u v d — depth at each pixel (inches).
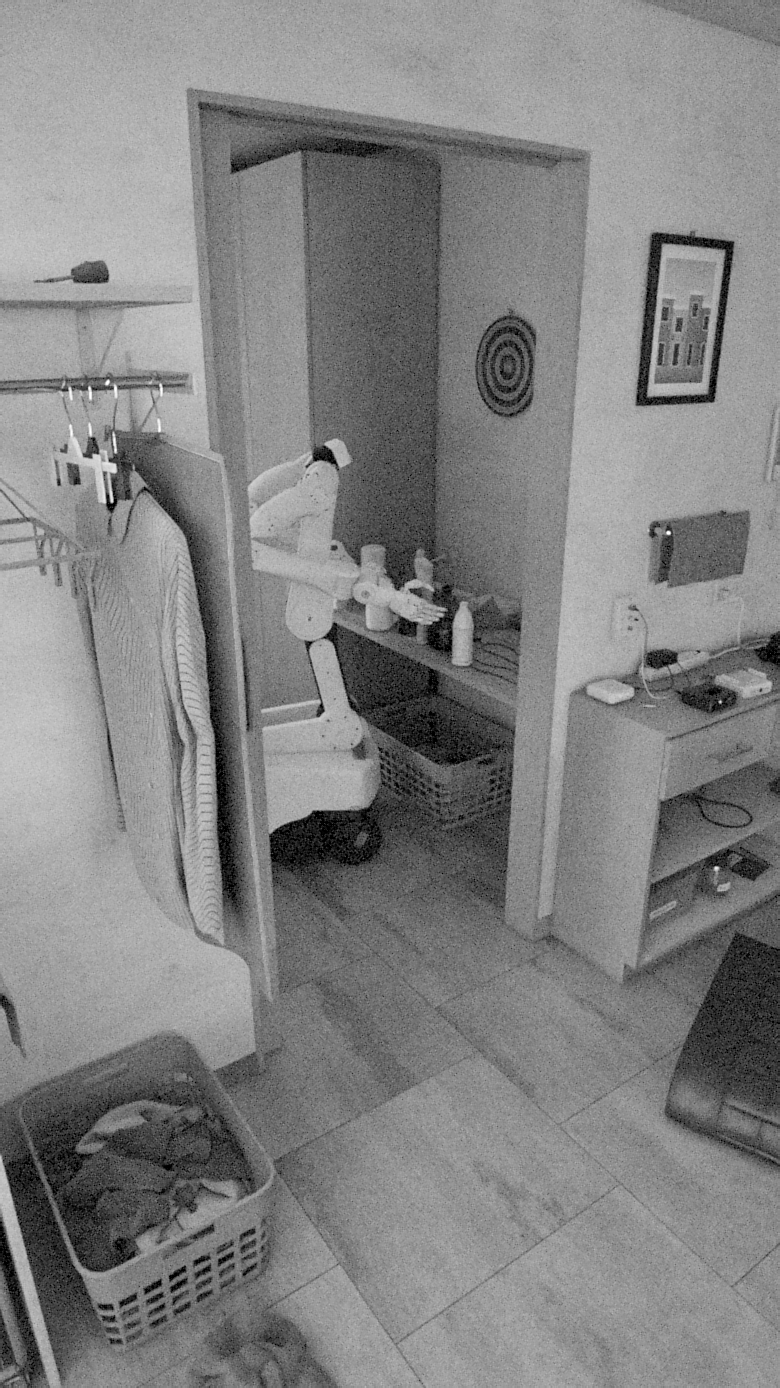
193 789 50.28
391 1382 60.44
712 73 80.77
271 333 130.09
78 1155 75.08
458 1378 60.68
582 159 75.47
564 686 95.19
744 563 101.38
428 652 115.54
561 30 70.35
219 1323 61.87
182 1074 81.51
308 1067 87.82
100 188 55.20
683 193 83.29
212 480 46.08
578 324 80.69
